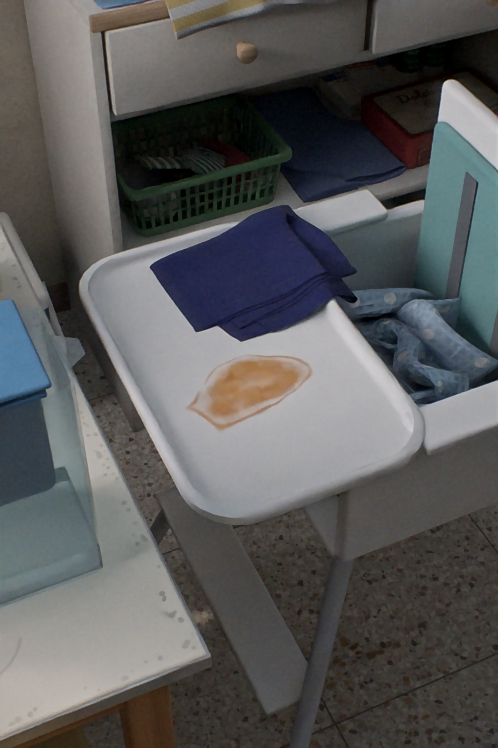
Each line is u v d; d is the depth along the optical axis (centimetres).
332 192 193.9
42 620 94.1
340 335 120.9
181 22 151.2
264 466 107.8
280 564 187.1
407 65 218.8
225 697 169.7
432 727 166.1
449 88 125.4
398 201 247.4
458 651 175.2
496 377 130.9
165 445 107.9
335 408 113.3
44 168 208.7
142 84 157.0
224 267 128.0
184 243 131.3
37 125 202.0
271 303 123.7
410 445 107.8
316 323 122.4
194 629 93.5
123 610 94.8
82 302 123.7
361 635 177.3
